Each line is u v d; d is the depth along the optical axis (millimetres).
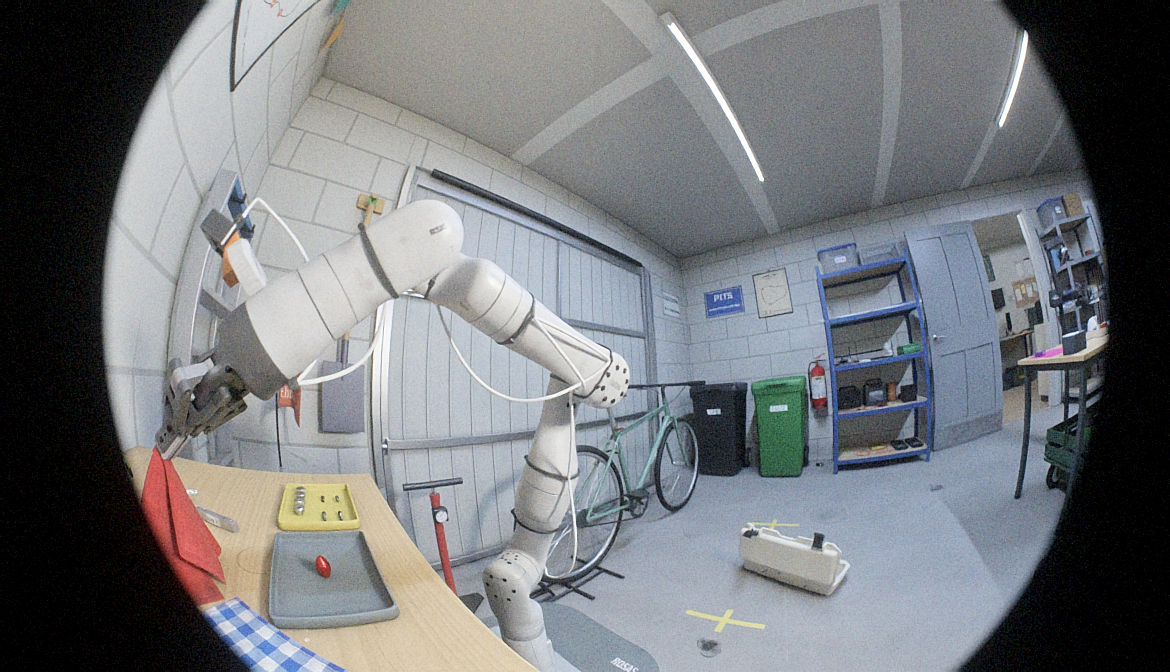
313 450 751
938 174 1483
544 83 1276
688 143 1756
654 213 2637
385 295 211
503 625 349
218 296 375
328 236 936
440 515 842
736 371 3048
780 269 2879
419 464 1132
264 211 685
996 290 2188
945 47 480
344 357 901
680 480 2519
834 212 2436
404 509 1006
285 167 748
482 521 1285
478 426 1422
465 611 160
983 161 1053
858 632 372
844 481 1664
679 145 1779
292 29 305
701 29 958
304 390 783
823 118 1362
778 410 2236
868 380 2075
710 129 1616
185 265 231
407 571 197
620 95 1385
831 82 1084
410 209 216
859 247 2349
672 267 3472
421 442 1149
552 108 1452
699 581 990
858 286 2331
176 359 53
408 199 1276
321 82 819
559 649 421
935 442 1448
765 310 2938
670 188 2261
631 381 2525
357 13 594
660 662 532
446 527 1130
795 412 2142
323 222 917
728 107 1391
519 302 324
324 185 915
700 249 3412
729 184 2177
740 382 2728
